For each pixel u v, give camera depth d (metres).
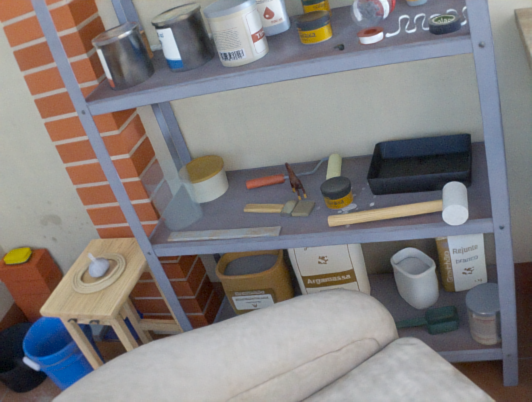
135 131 1.631
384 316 1.188
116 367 0.989
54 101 1.543
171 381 0.984
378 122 1.520
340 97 1.503
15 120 1.767
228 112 1.594
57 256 2.085
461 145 1.446
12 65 1.651
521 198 1.555
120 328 1.507
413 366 1.080
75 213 1.936
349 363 1.150
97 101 1.248
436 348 1.484
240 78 1.144
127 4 1.461
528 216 1.581
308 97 1.521
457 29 1.045
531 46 1.085
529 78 1.368
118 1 1.454
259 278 1.661
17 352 2.035
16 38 1.452
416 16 1.161
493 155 1.120
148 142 1.690
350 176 1.497
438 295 1.619
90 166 1.642
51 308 1.513
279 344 1.079
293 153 1.625
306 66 1.102
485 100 1.062
